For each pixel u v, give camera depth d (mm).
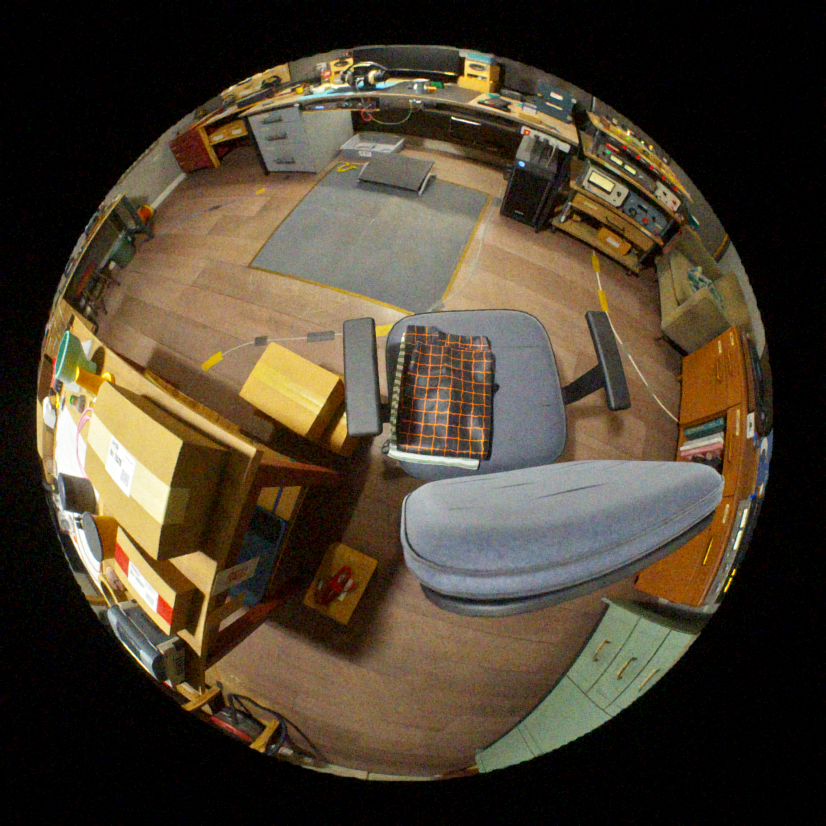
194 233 1540
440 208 1495
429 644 1066
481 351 790
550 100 660
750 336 616
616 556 185
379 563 1147
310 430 895
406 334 800
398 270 1403
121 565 283
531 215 1374
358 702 985
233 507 365
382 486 1209
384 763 799
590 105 570
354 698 992
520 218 1435
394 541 1165
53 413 373
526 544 209
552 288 1383
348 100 904
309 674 1023
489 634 1068
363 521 1182
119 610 220
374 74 675
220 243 1493
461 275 1394
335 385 911
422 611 1101
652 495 221
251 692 965
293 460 894
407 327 800
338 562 1018
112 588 284
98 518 298
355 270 1408
